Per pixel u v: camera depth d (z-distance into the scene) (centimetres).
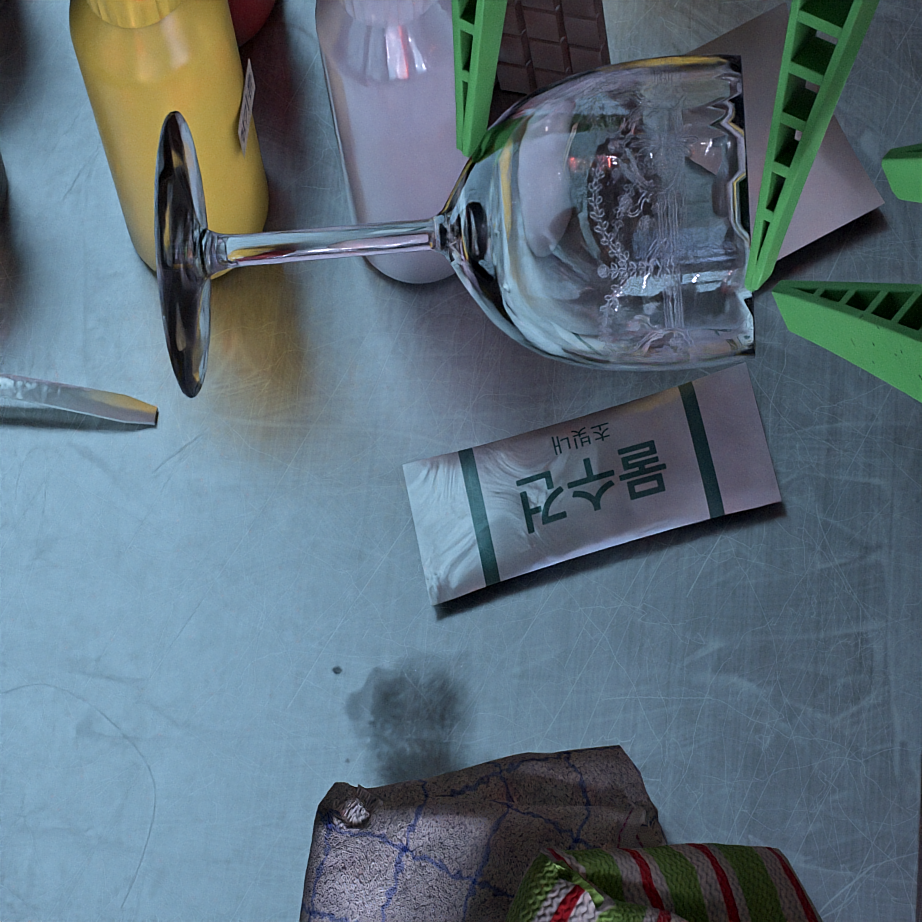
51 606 113.5
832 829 107.3
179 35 107.0
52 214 120.6
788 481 113.1
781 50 119.7
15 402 117.2
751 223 116.5
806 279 116.6
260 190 117.6
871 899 106.2
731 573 111.7
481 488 112.9
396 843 101.6
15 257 119.9
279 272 118.7
